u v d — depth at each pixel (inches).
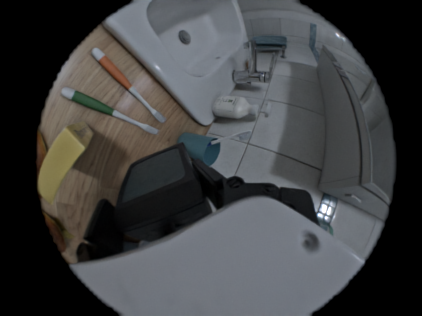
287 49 13.67
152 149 7.58
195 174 3.06
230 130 12.39
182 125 9.46
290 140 9.24
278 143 9.69
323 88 7.81
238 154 11.10
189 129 10.50
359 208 3.71
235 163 10.93
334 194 5.33
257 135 10.87
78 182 2.89
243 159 10.71
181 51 8.46
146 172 3.40
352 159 3.21
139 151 6.60
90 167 3.58
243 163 10.59
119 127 4.71
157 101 6.30
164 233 2.30
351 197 3.35
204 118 10.66
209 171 2.52
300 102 9.71
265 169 9.53
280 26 10.95
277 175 8.91
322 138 7.70
